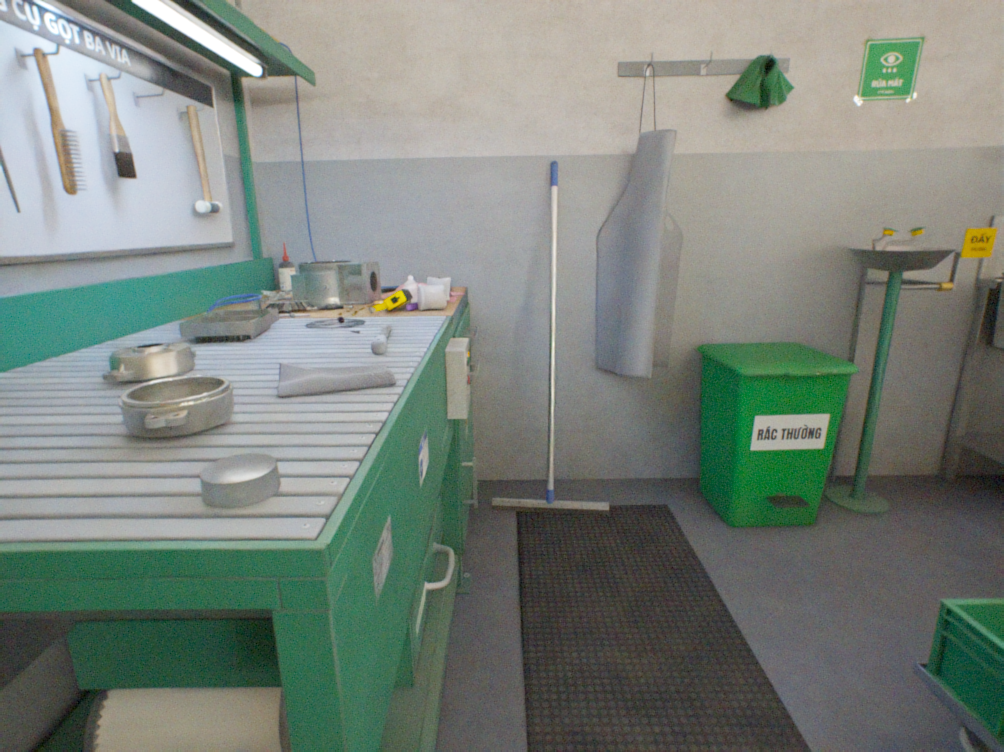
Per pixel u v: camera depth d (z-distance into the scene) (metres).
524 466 2.411
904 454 2.369
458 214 2.136
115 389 0.865
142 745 0.930
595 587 1.686
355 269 1.725
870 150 2.051
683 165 2.075
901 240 1.978
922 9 1.930
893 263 1.857
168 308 1.465
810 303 2.204
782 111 2.020
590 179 2.094
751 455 1.914
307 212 2.078
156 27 1.436
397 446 0.718
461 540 1.687
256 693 0.960
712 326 2.236
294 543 0.428
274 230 2.162
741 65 1.978
